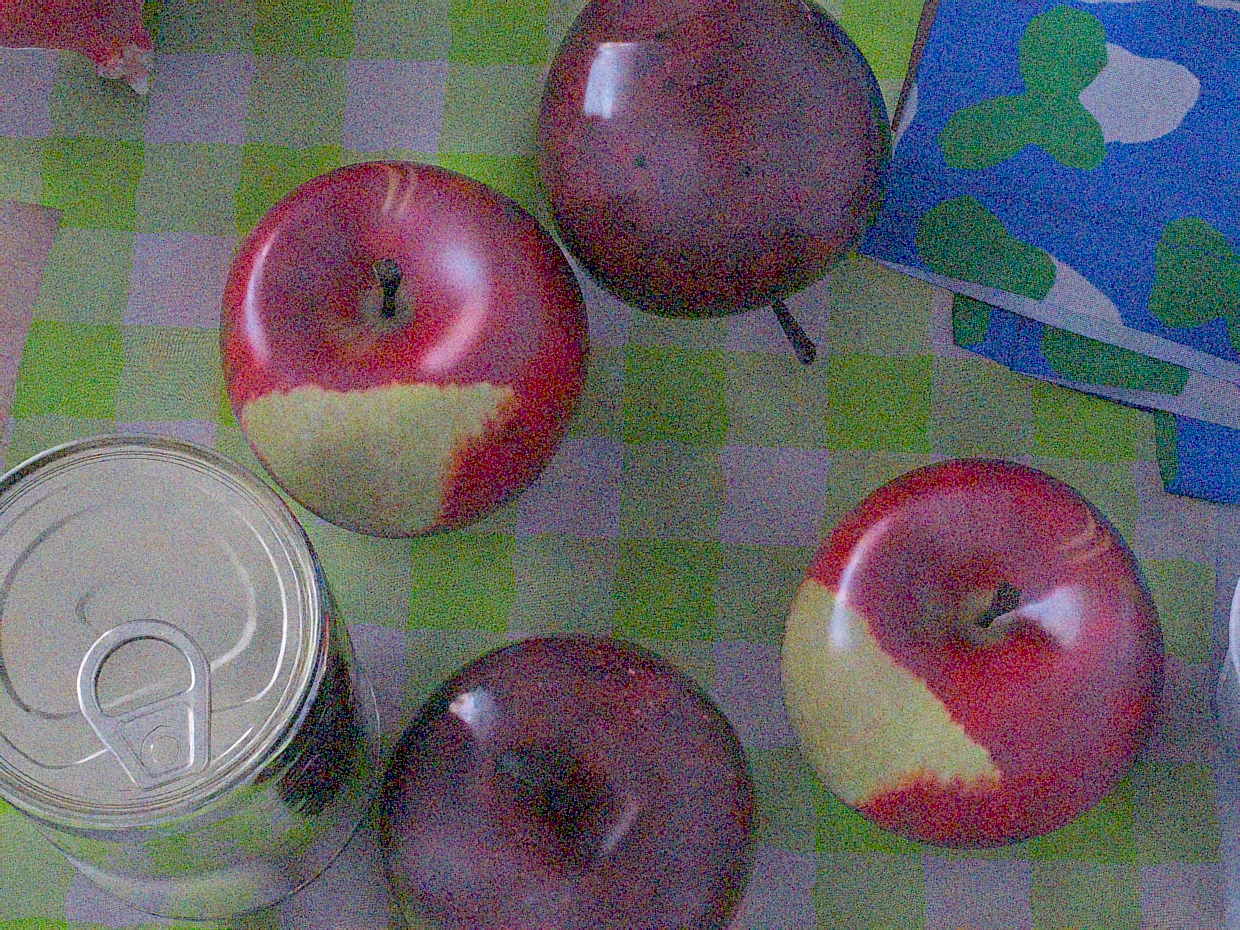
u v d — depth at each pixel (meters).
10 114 0.695
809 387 0.674
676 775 0.581
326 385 0.610
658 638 0.658
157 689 0.545
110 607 0.551
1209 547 0.663
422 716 0.594
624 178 0.619
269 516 0.555
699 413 0.672
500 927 0.576
